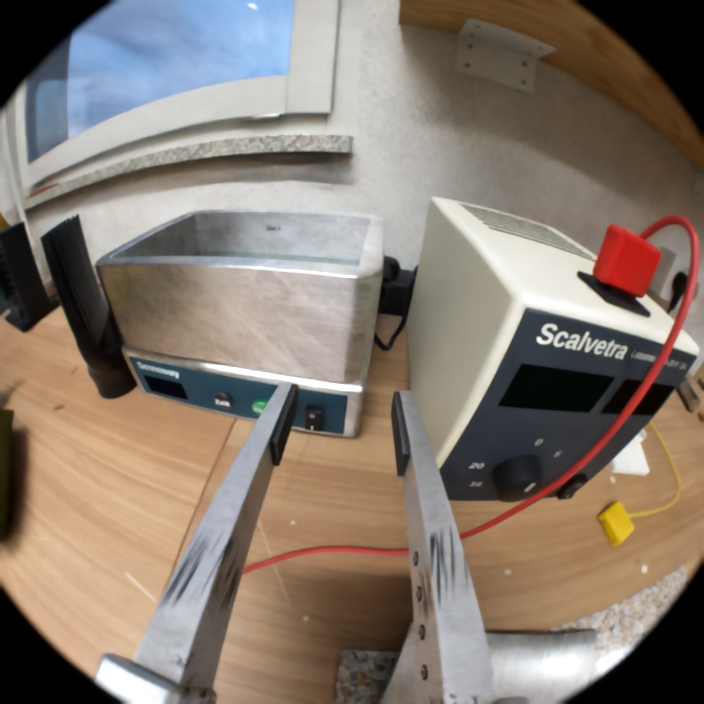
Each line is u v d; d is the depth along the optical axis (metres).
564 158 0.242
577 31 0.080
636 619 0.061
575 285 0.089
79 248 0.156
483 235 0.126
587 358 0.081
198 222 0.237
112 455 0.165
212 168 0.318
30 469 0.130
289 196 0.338
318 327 0.143
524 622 0.094
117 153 0.331
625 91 0.125
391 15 0.173
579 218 0.284
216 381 0.179
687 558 0.075
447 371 0.139
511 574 0.122
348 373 0.160
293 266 0.128
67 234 0.131
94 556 0.103
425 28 0.179
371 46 0.205
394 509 0.163
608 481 0.164
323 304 0.135
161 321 0.155
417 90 0.235
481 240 0.116
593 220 0.279
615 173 0.227
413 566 0.053
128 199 0.347
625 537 0.112
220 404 0.187
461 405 0.112
